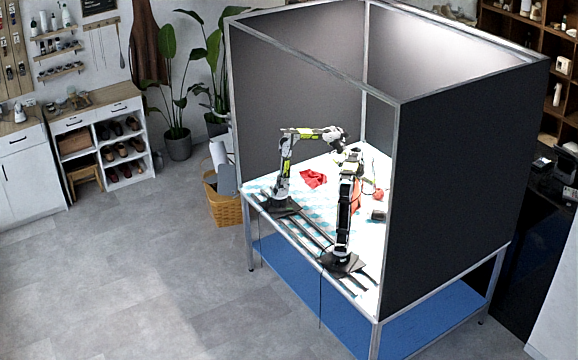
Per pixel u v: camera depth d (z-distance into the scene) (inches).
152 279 141.09
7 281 139.05
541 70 84.52
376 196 121.10
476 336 119.92
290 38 117.59
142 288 138.10
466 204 88.99
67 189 167.63
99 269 144.48
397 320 114.81
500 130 84.76
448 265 95.54
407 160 73.92
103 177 174.99
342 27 124.10
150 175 183.59
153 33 171.16
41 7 147.56
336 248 100.48
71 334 123.34
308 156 137.47
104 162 174.46
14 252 150.41
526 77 82.52
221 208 155.15
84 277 141.56
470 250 98.00
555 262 101.45
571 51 157.24
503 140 86.77
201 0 177.76
